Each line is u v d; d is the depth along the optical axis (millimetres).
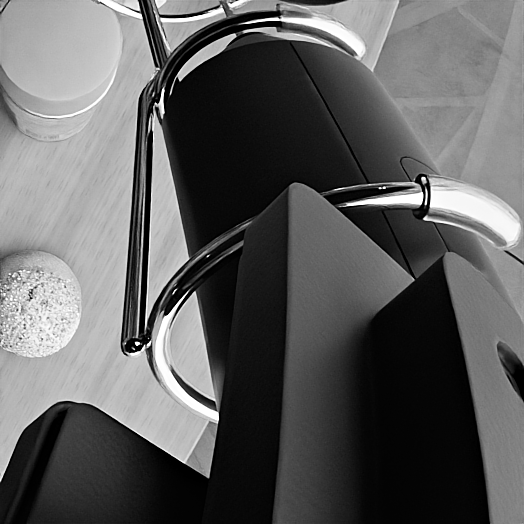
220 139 103
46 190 567
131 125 569
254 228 57
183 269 82
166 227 570
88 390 569
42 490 64
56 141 567
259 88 107
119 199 569
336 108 100
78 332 569
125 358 570
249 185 93
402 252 77
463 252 78
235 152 99
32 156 567
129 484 70
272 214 55
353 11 574
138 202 109
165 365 90
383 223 80
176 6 569
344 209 76
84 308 569
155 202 570
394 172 89
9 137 566
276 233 52
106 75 366
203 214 98
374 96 106
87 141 568
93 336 569
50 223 567
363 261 55
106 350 569
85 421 73
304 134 96
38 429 72
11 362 567
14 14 364
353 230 58
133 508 68
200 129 109
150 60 569
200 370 571
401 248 77
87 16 365
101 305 569
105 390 569
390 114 103
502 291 76
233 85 110
